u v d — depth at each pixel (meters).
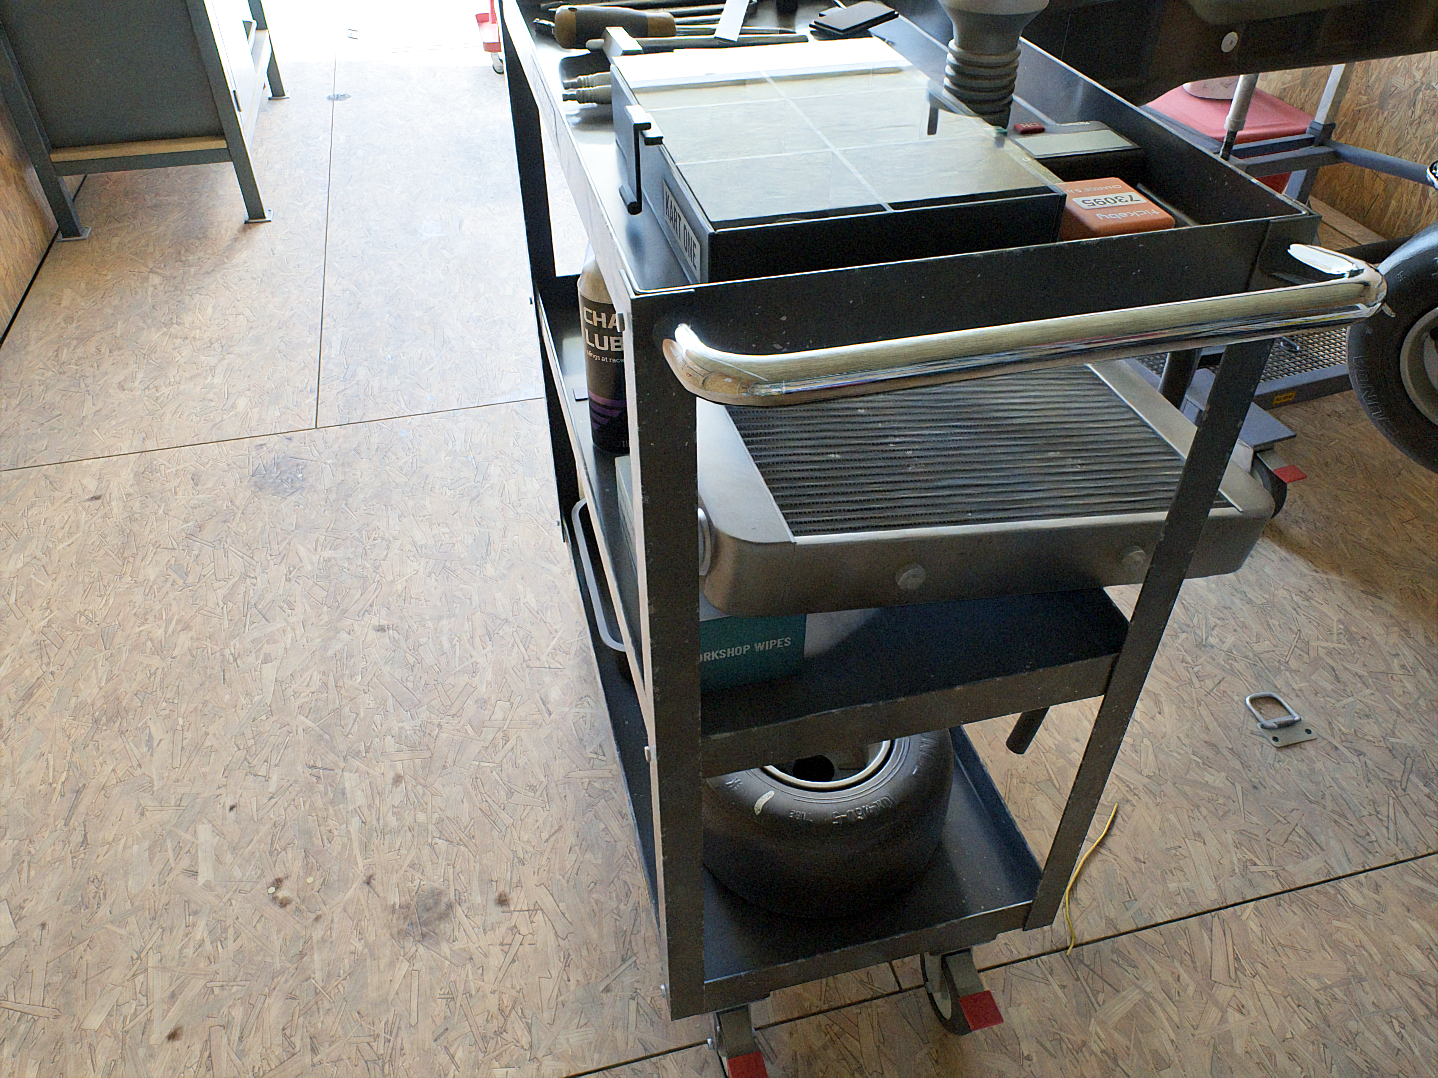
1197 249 0.543
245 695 1.453
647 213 0.643
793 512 0.714
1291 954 1.170
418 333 2.208
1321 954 1.171
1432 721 1.423
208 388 2.045
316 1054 1.086
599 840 1.279
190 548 1.686
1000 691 0.739
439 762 1.367
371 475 1.834
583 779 1.347
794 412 0.817
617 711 1.174
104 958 1.164
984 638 0.816
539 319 1.181
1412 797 1.329
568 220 2.637
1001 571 0.753
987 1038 1.099
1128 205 0.599
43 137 2.412
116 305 2.297
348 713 1.429
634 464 0.555
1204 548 0.803
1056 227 0.557
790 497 0.728
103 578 1.632
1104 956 1.168
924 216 0.533
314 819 1.301
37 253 2.441
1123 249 0.531
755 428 0.790
